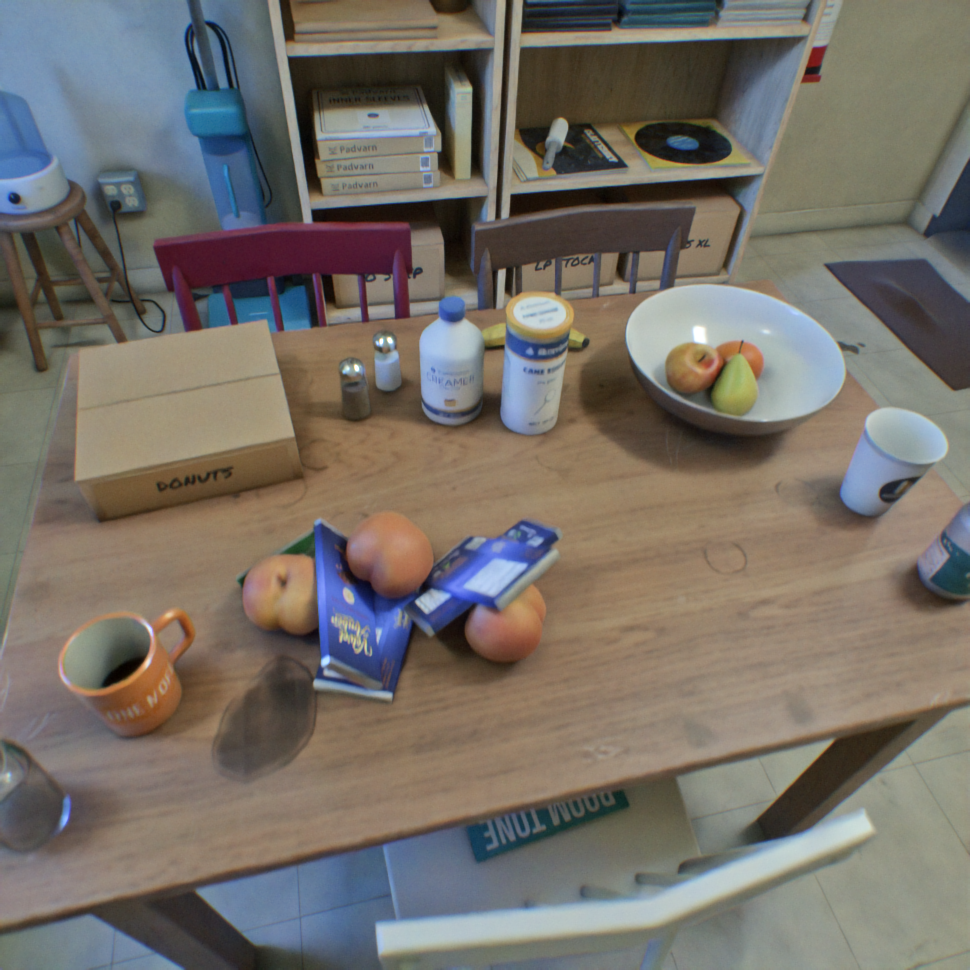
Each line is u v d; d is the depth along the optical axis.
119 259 2.322
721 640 0.768
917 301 2.487
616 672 0.738
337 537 0.766
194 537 0.831
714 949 1.225
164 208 2.237
